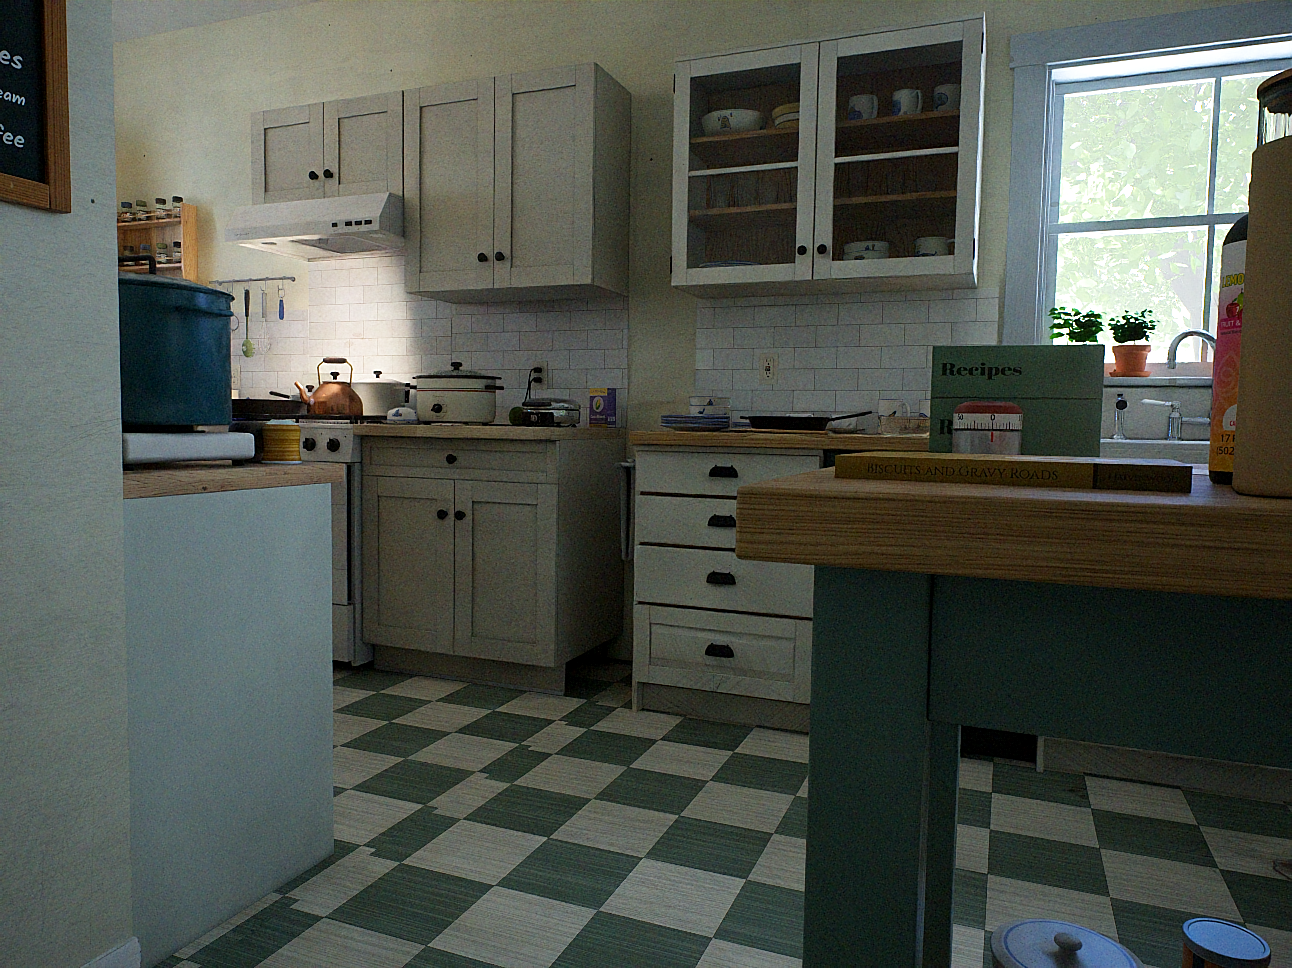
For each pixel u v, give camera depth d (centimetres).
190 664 157.6
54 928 123.1
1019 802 226.6
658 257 341.5
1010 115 293.0
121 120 442.5
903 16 303.6
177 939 157.5
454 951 159.1
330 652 190.4
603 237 323.7
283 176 365.9
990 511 48.5
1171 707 50.7
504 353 368.2
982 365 96.7
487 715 286.6
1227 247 62.4
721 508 274.7
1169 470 54.3
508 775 238.4
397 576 325.2
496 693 309.8
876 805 55.7
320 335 403.1
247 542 168.4
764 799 225.8
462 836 203.1
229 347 172.9
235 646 166.7
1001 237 296.1
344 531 322.6
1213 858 198.5
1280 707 48.7
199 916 161.7
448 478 313.7
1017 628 53.5
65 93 117.7
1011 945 97.1
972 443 84.5
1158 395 278.6
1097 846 203.3
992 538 48.6
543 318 360.5
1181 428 270.4
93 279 124.4
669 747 261.0
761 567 271.1
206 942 160.6
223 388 169.7
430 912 171.6
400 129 342.5
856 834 56.3
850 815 56.4
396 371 388.7
